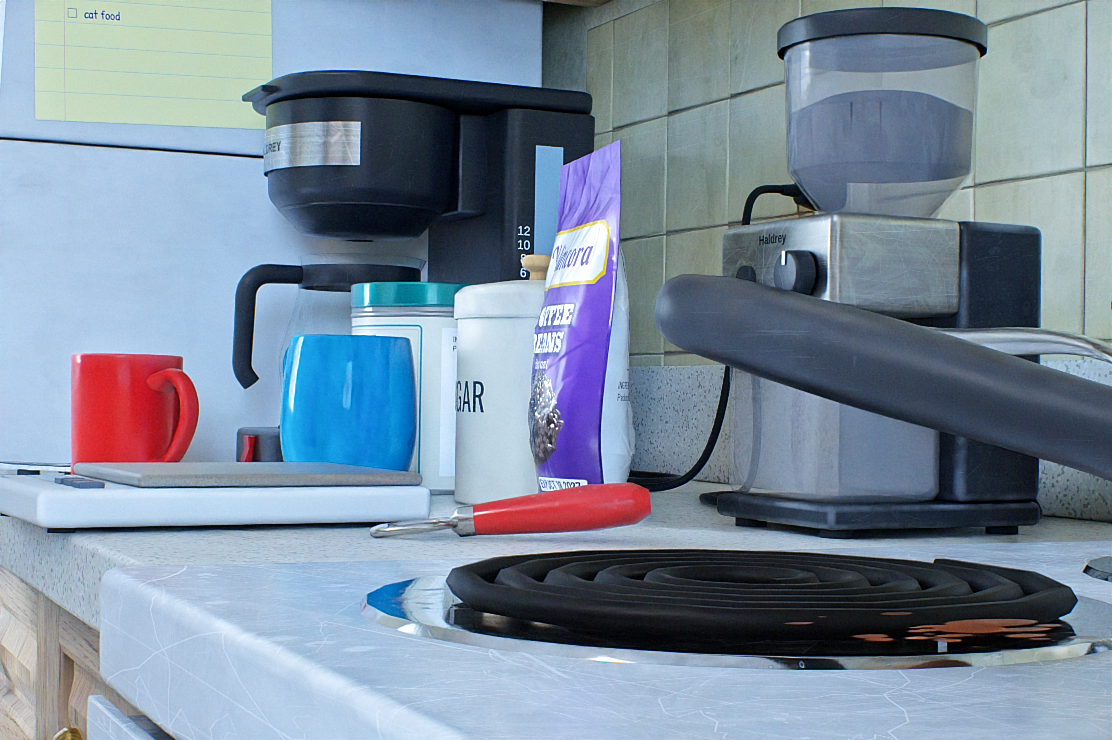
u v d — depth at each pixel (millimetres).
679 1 1591
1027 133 1160
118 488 866
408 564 682
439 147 1451
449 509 1087
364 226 1438
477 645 464
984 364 371
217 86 1599
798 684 410
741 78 1491
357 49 1658
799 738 344
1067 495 1092
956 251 930
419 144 1432
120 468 930
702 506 1160
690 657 436
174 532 874
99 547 793
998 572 584
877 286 907
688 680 413
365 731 381
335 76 1393
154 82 1574
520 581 522
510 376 1110
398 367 1132
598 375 986
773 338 413
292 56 1631
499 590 502
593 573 579
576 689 398
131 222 1566
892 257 911
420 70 1685
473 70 1709
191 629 524
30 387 1527
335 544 823
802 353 405
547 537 885
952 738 346
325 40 1644
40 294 1531
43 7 1532
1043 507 1112
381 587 574
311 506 907
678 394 1541
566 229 1054
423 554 780
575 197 1055
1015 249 947
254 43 1614
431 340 1240
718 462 1477
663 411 1565
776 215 1438
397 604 533
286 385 1137
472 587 512
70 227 1542
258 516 893
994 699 393
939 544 880
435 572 654
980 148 1203
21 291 1524
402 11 1678
